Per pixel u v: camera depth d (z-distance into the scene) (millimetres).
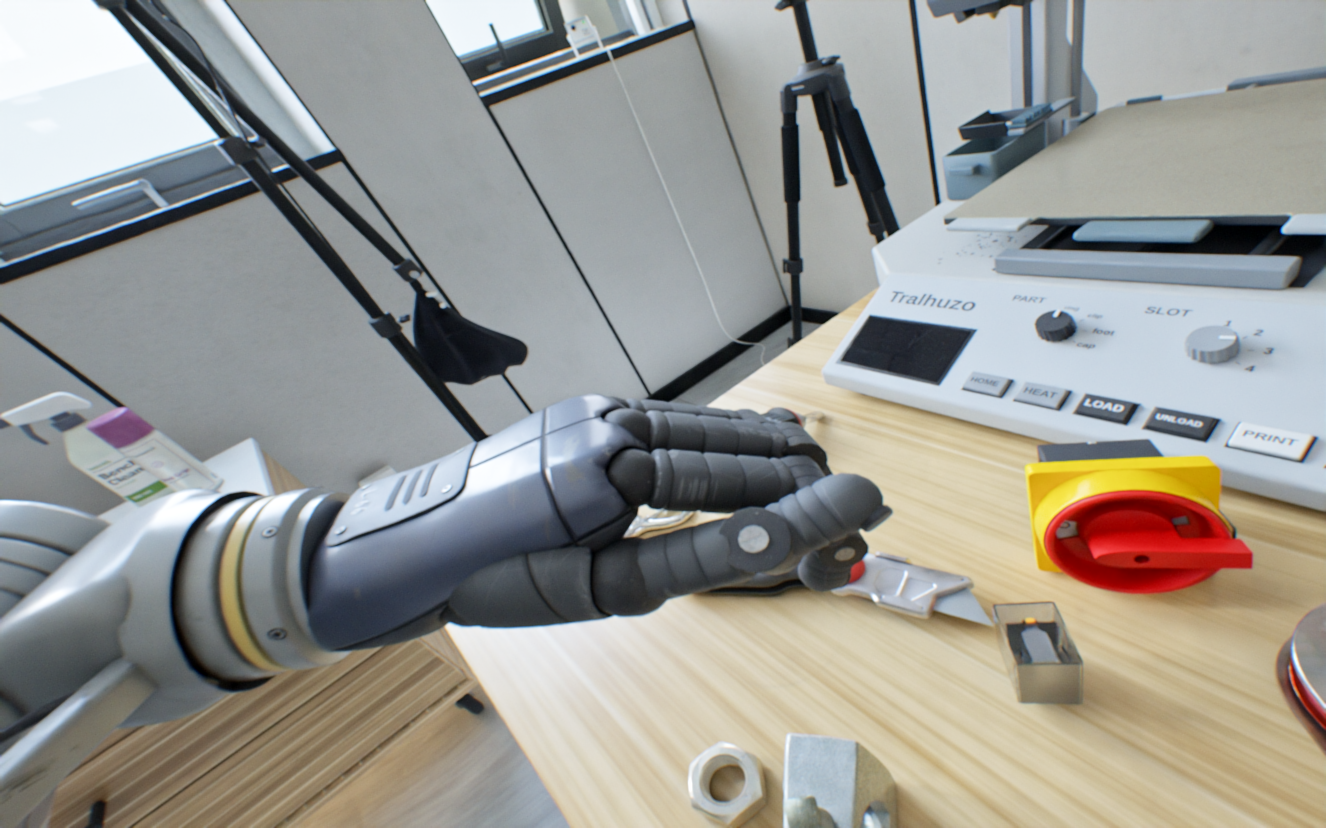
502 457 163
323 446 1364
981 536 313
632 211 1633
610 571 142
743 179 1820
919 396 391
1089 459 277
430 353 1215
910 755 239
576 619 146
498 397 1577
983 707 245
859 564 301
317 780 938
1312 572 250
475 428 1282
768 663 291
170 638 146
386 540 152
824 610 306
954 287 419
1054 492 261
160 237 1092
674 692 294
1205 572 242
